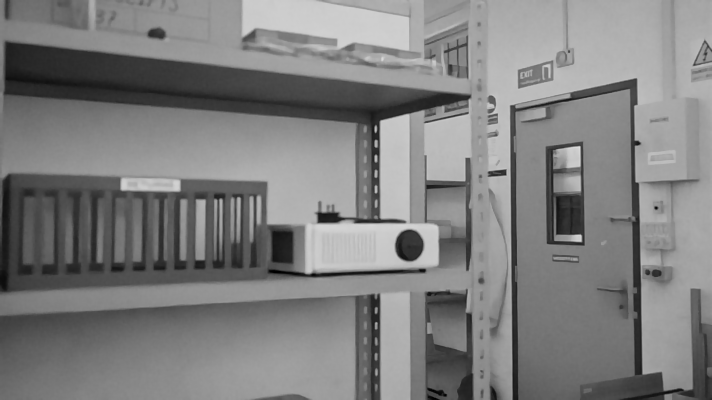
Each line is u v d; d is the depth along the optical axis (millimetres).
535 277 4151
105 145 1470
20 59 1199
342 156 1751
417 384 1832
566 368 3924
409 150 1852
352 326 1747
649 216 3471
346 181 1754
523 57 4278
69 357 1420
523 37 4282
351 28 1779
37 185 1018
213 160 1586
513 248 4314
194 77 1347
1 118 960
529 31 4238
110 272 1066
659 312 3409
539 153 4145
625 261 3593
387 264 1320
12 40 973
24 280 1004
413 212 1846
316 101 1611
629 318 3563
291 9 1697
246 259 1179
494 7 4523
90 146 1456
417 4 1879
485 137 1384
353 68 1244
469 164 4675
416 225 1364
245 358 1605
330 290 1204
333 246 1256
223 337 1581
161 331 1513
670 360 3351
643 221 3501
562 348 3954
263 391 1624
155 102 1507
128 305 1037
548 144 4083
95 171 1459
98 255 1455
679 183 3330
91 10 1053
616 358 3628
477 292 1359
